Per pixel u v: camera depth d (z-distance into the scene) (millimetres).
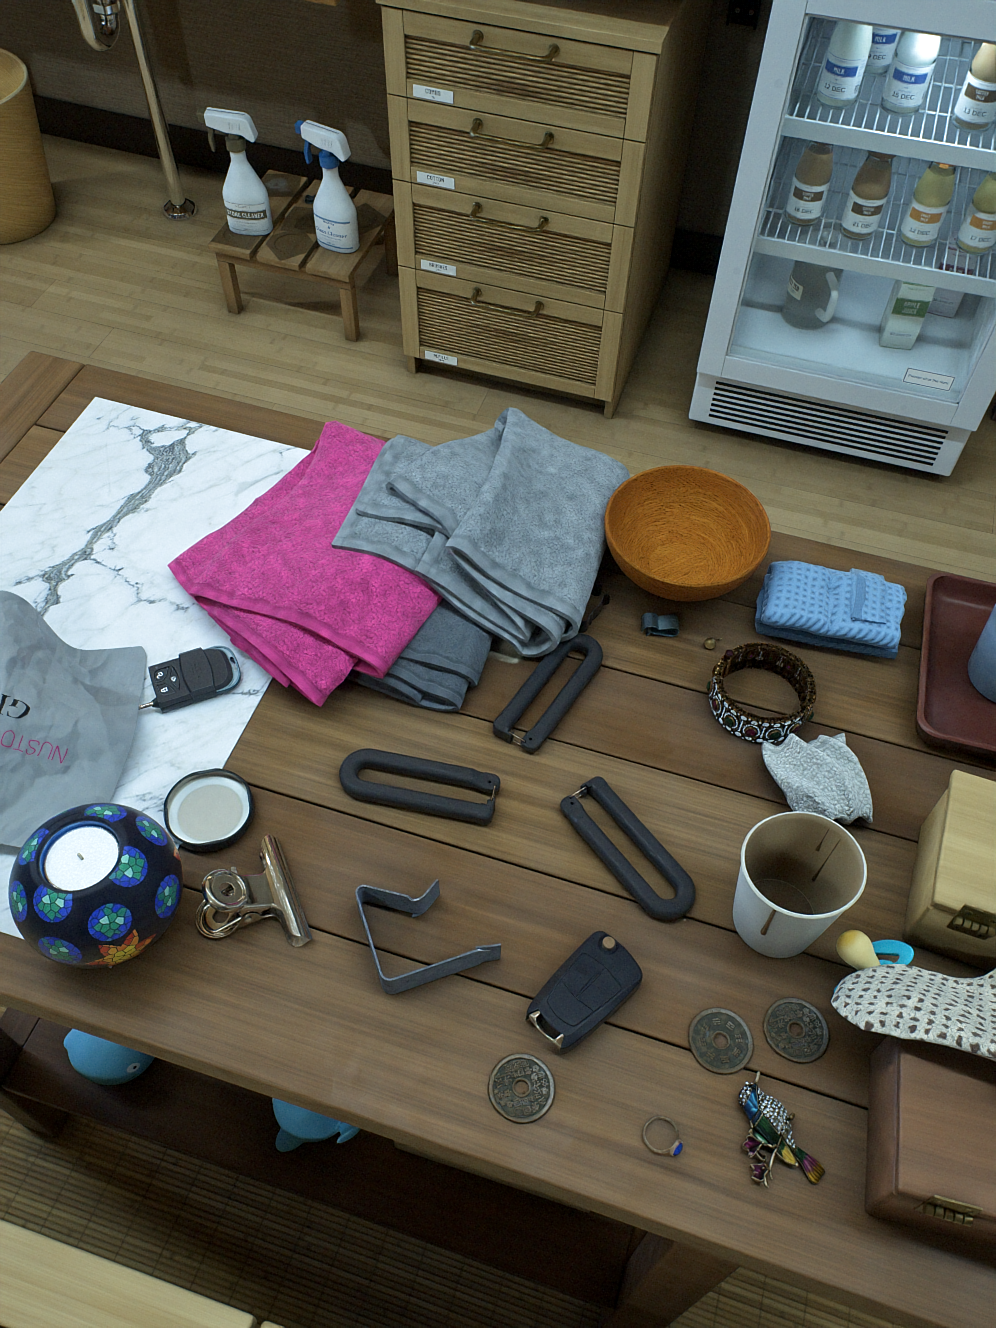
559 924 670
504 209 1741
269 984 644
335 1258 1210
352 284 2045
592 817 714
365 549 755
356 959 654
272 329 2155
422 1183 1072
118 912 592
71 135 2523
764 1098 604
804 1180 589
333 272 2011
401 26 1572
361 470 812
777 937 629
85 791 702
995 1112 556
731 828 711
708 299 2245
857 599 784
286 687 746
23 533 846
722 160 2110
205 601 776
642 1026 635
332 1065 618
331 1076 614
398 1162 1082
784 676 782
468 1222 1053
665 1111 608
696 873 692
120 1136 1278
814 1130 604
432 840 705
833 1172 592
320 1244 1218
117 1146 1272
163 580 822
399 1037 628
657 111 1610
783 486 1932
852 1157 596
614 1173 588
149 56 2121
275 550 771
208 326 2155
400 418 2013
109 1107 1107
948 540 1864
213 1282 1195
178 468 892
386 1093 610
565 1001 627
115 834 612
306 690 735
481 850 698
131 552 837
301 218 2108
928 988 595
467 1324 1177
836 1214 580
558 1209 1061
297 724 751
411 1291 1193
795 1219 578
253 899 653
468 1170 1069
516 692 771
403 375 2084
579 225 1722
